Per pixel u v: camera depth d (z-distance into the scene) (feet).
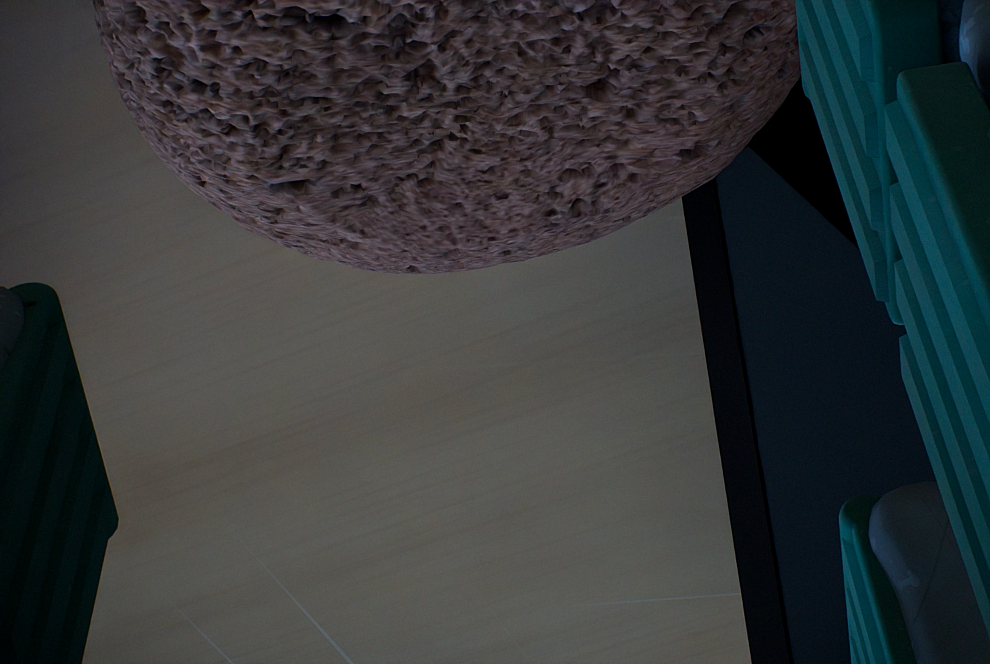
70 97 1.057
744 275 0.947
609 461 1.361
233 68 0.805
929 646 0.547
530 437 1.332
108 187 1.112
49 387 0.536
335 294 1.200
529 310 1.229
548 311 1.231
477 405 1.299
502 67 0.825
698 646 1.567
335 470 1.340
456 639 1.524
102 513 0.570
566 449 1.346
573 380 1.288
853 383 0.909
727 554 1.467
